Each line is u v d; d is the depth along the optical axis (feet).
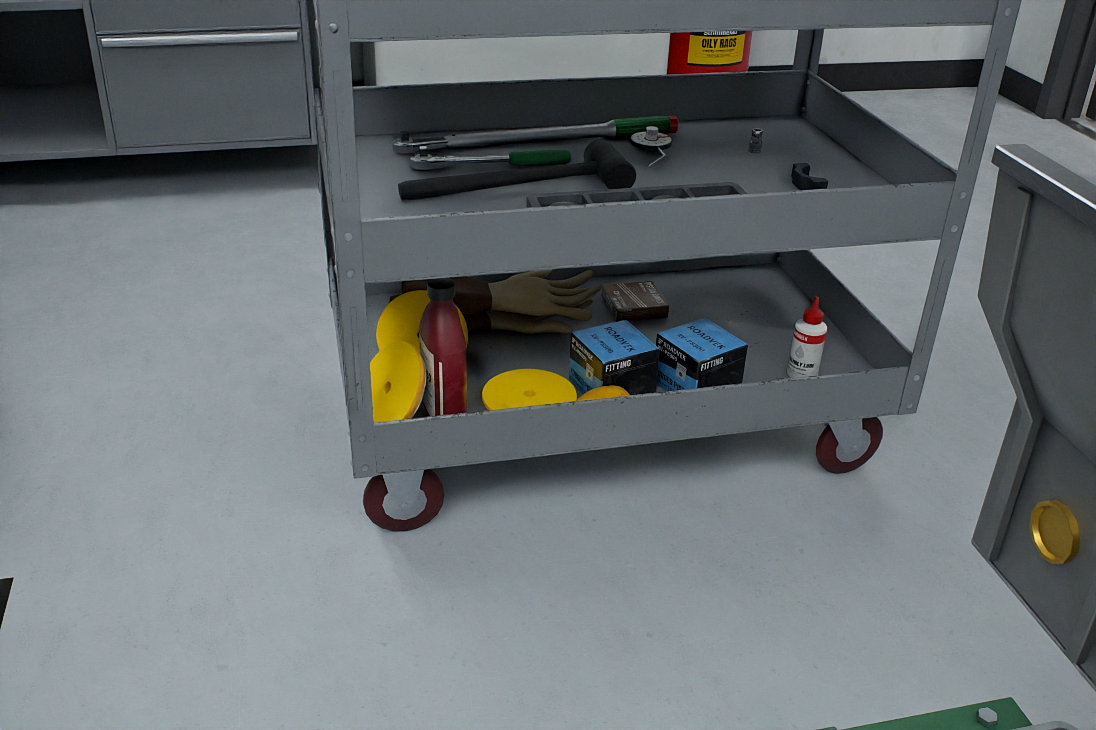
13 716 4.378
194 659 4.679
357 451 4.928
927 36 11.976
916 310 7.669
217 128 8.655
